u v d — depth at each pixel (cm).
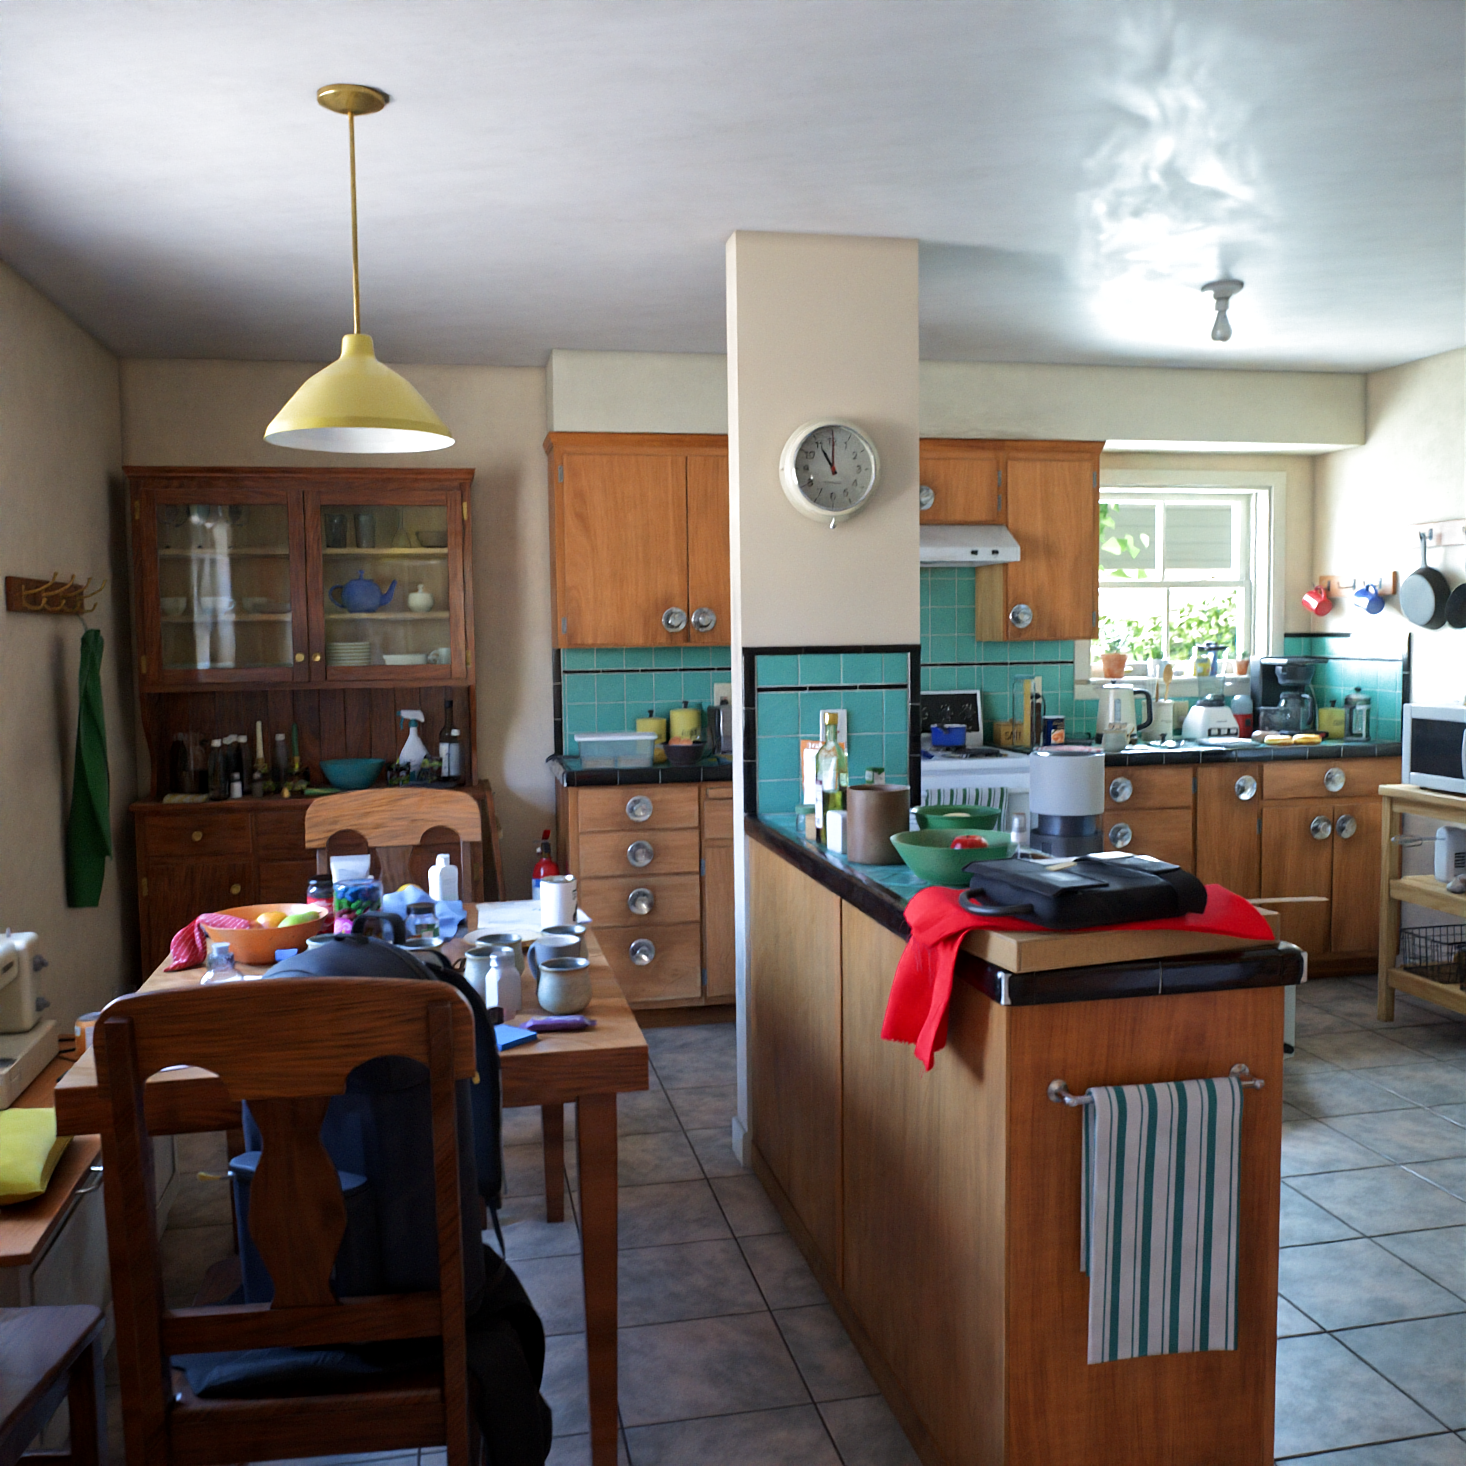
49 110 251.0
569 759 503.5
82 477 422.5
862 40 227.0
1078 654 555.6
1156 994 189.6
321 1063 158.2
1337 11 217.4
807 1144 296.4
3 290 349.5
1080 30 223.9
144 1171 157.6
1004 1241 189.6
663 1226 318.1
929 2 213.3
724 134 269.6
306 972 173.3
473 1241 179.9
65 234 328.8
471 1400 205.6
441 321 428.4
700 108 255.9
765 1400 245.3
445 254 352.5
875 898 239.4
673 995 469.4
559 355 473.6
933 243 348.6
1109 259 365.7
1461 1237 305.3
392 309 411.5
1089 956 186.2
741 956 352.6
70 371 411.7
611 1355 218.5
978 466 510.0
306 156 278.2
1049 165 290.1
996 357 498.2
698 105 254.4
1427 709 447.3
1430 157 286.8
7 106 248.7
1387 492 528.7
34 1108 244.7
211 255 349.5
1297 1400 242.2
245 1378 167.0
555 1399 246.4
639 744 512.5
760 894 334.8
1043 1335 191.8
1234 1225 189.5
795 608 344.3
